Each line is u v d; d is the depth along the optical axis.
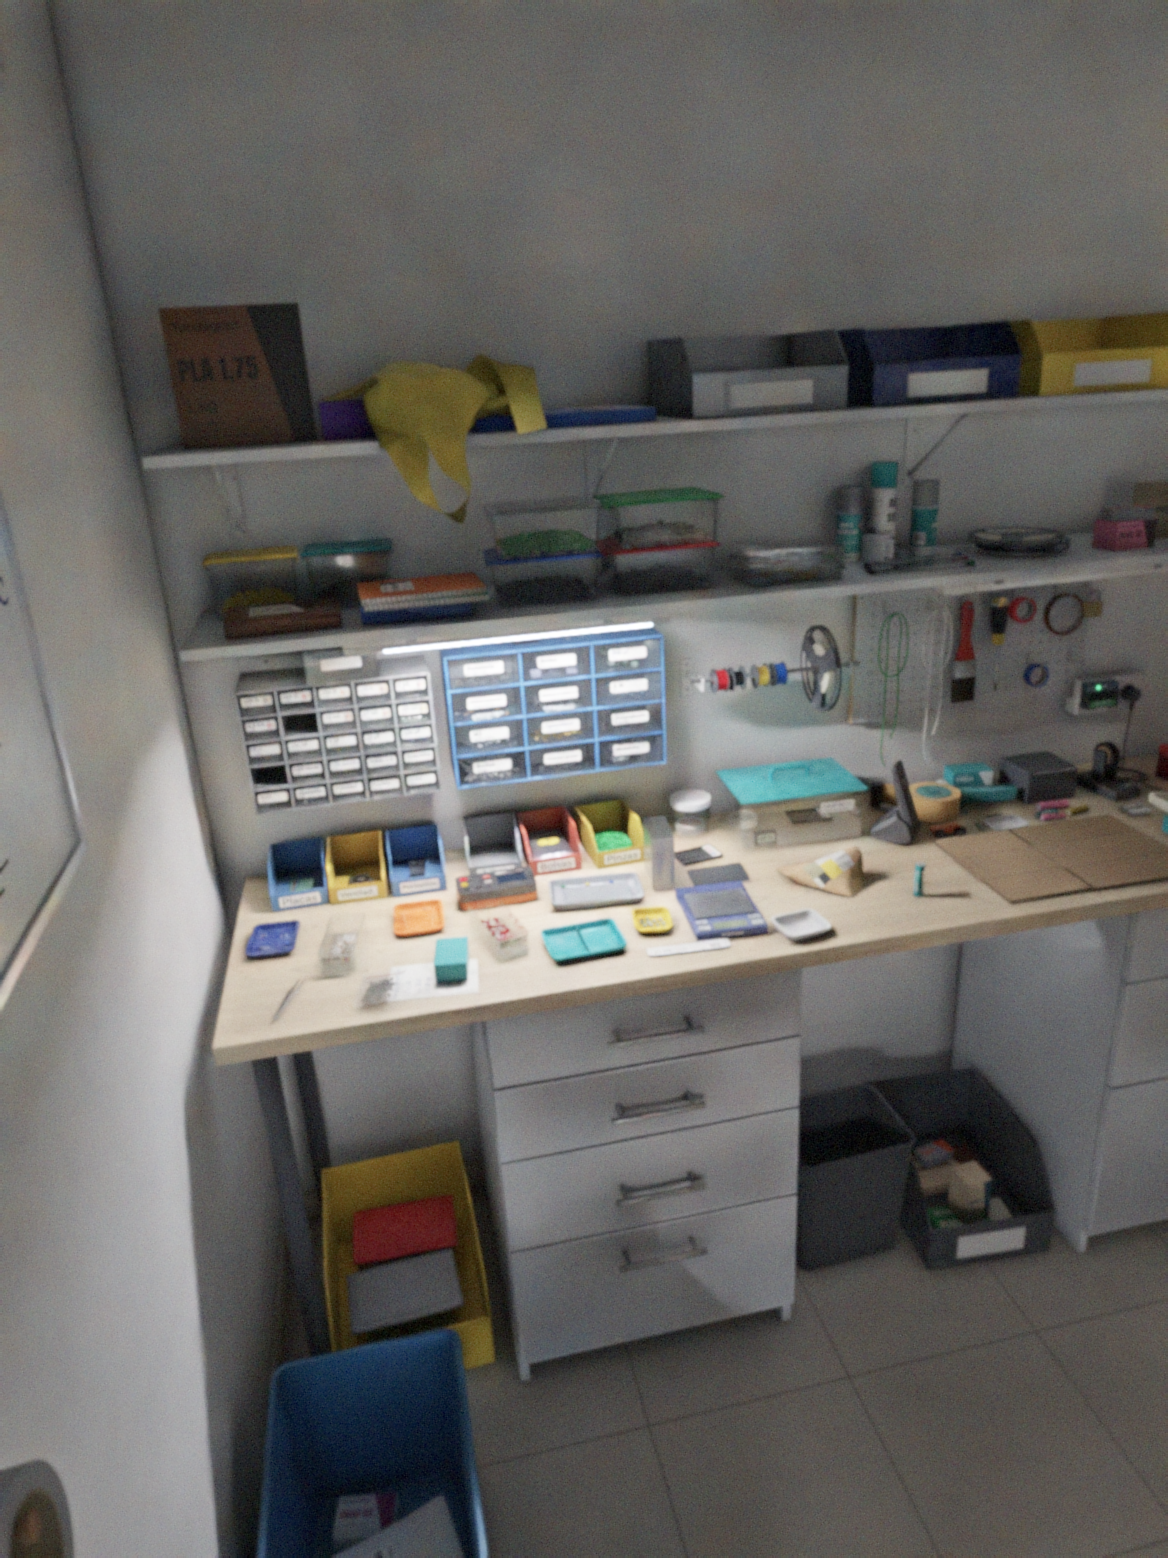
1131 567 2.016
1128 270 2.102
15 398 1.201
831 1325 2.121
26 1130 0.965
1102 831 2.122
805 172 1.910
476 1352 2.062
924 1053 2.699
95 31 1.623
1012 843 2.092
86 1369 1.042
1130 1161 2.167
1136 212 2.065
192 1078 1.663
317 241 1.784
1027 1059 2.356
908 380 1.807
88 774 1.303
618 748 2.065
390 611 1.777
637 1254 1.966
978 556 2.075
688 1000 1.792
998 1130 2.439
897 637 2.249
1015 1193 2.388
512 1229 1.882
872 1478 1.830
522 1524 1.787
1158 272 2.117
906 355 2.032
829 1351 2.066
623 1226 1.935
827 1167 2.126
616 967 1.751
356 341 1.849
